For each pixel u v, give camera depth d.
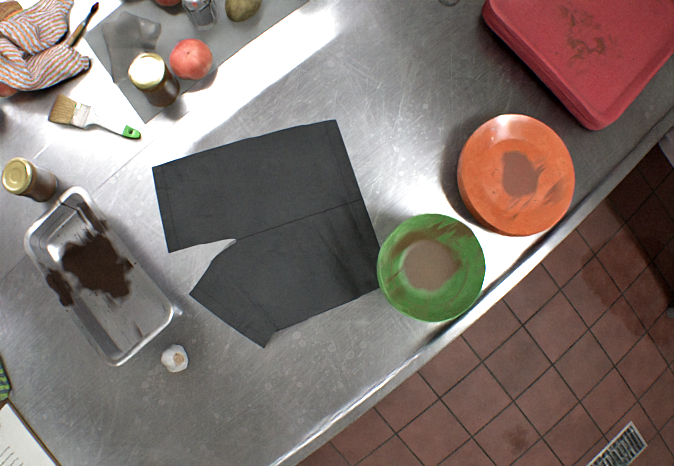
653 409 1.851
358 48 1.057
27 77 0.973
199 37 1.057
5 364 0.985
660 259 1.918
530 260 0.988
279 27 1.062
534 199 0.981
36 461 0.958
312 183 1.025
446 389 1.868
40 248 0.982
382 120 1.040
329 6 1.067
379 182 1.027
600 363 1.875
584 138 1.039
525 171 0.987
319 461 1.839
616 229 1.931
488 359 1.879
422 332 0.997
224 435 0.975
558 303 1.901
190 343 0.994
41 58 1.022
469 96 1.047
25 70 0.968
